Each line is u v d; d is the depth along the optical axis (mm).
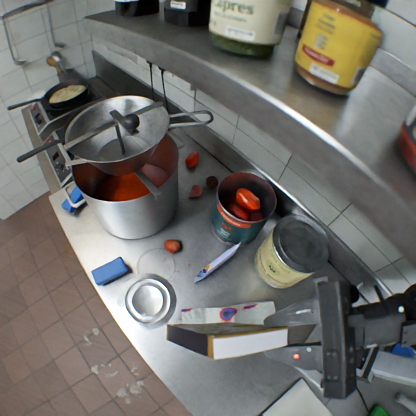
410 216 115
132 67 966
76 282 1373
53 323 1198
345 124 154
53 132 878
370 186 132
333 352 172
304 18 245
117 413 952
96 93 1059
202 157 839
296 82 184
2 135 1142
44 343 1114
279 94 165
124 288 558
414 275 416
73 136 452
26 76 1021
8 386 882
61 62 1128
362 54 137
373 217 141
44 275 1362
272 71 192
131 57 920
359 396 413
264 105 169
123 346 1192
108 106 517
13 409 799
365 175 131
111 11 340
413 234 117
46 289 1312
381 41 256
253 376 461
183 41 221
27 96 1114
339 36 132
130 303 539
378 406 373
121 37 268
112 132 553
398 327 179
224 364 476
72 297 1313
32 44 909
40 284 1322
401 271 447
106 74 1224
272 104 162
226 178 605
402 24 207
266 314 535
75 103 1003
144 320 519
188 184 764
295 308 270
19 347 1057
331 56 148
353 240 546
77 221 652
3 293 1231
